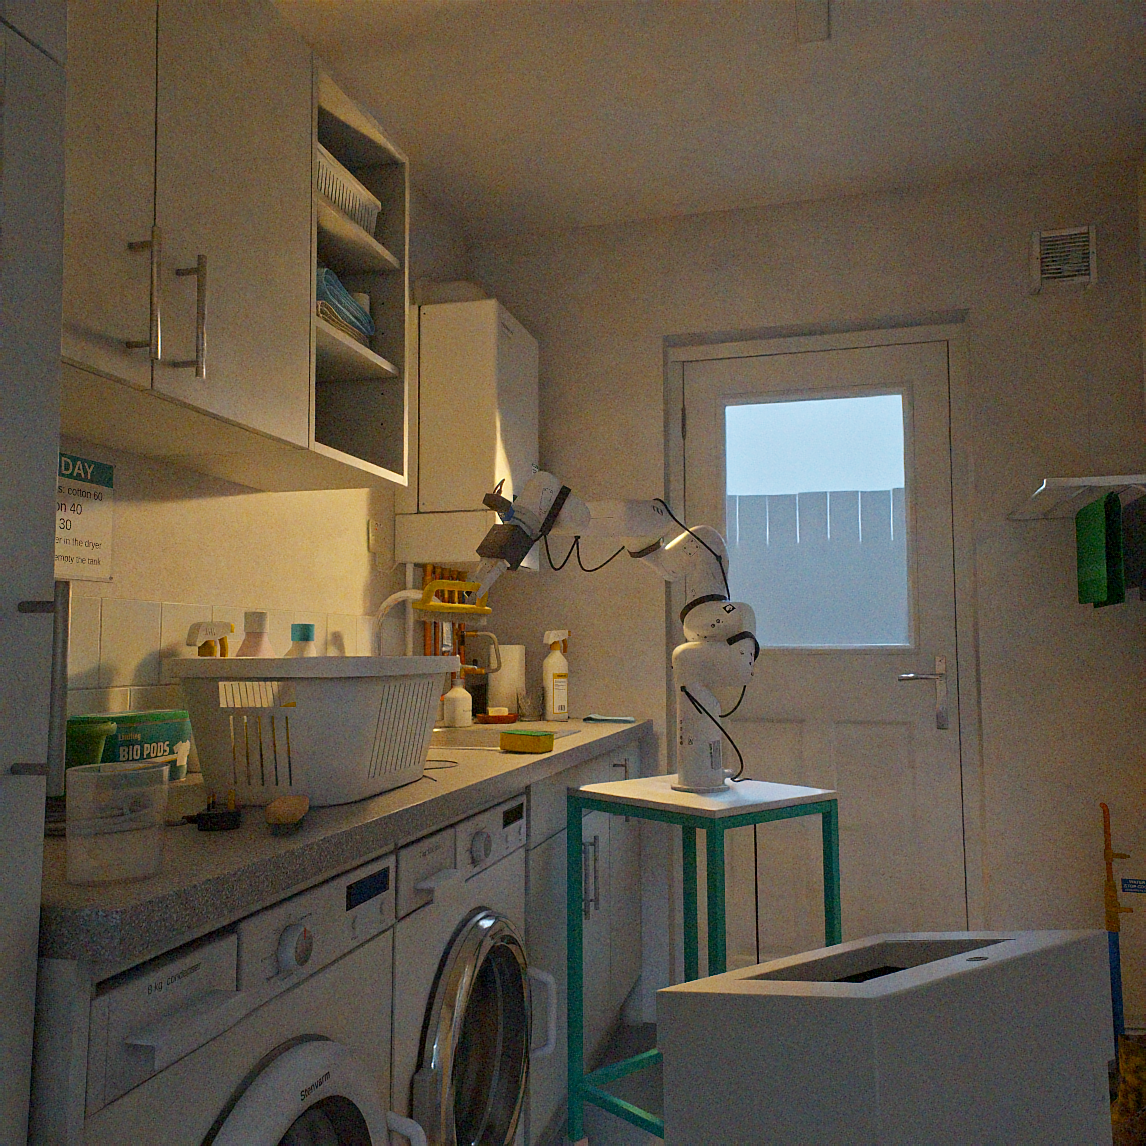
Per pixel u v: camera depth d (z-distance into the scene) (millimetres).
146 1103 928
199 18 1462
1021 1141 1029
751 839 3117
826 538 3131
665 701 3112
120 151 1293
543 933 2082
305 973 1187
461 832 1670
